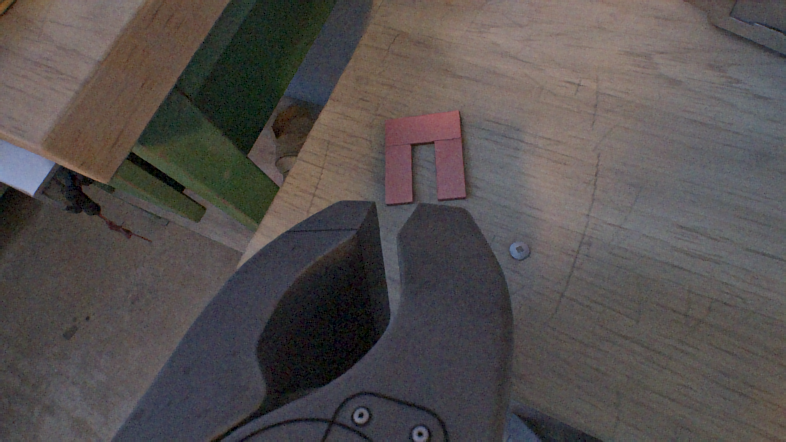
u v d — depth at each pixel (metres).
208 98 0.337
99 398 1.061
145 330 1.102
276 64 0.394
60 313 1.174
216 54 0.273
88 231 1.257
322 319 0.120
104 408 1.049
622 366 0.173
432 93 0.239
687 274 0.180
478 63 0.240
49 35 0.197
